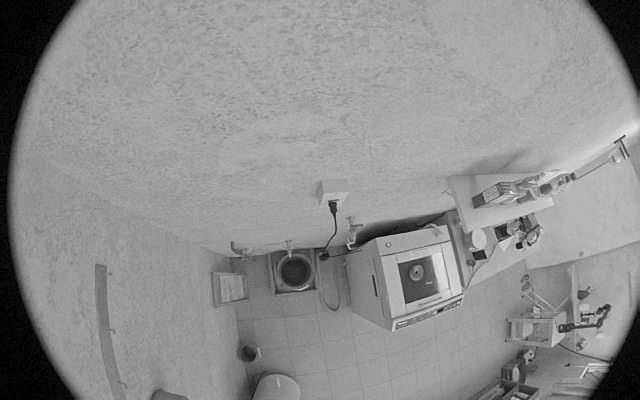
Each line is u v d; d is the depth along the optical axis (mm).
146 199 493
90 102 165
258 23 176
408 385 1569
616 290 837
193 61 196
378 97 325
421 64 261
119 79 165
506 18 162
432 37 214
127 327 403
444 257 1196
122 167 331
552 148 592
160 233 751
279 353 1559
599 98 262
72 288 236
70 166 247
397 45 229
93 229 358
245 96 277
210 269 1294
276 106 311
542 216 2023
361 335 1734
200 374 739
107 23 92
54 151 187
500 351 1787
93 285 315
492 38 201
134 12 102
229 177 489
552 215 1861
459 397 1522
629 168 719
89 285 300
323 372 1546
